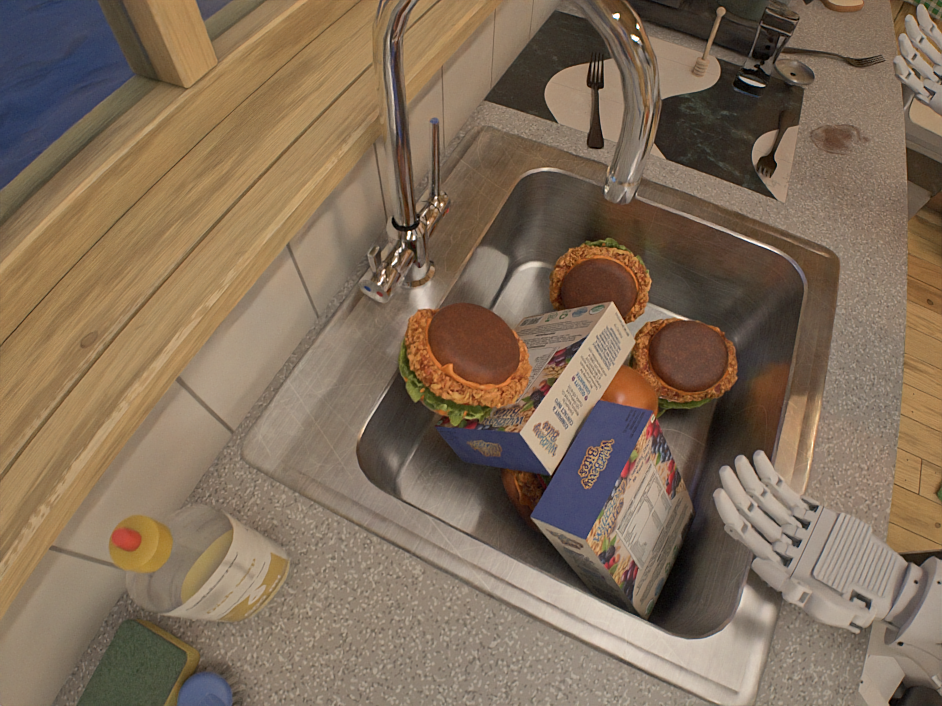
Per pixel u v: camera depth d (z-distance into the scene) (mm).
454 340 488
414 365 490
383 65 374
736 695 396
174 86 406
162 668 383
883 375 539
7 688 336
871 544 391
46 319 349
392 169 461
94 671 380
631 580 508
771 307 659
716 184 675
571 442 526
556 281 719
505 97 758
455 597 441
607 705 399
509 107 747
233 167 418
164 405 404
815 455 497
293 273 498
